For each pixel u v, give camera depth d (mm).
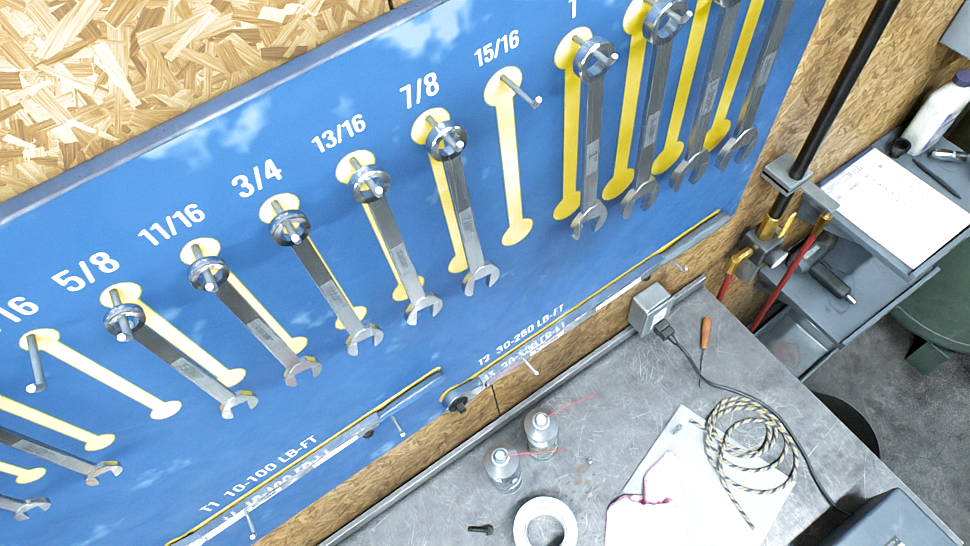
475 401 1184
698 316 1450
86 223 416
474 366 1002
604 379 1391
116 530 718
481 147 607
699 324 1440
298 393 738
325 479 974
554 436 1175
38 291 432
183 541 816
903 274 1359
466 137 527
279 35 422
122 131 406
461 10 473
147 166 412
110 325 447
